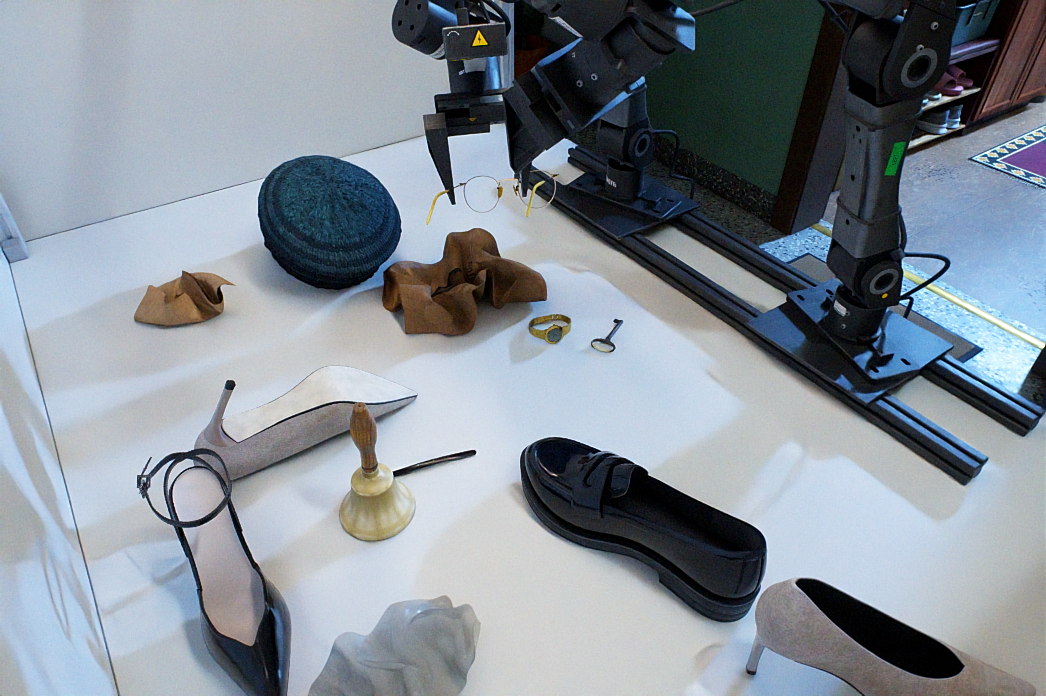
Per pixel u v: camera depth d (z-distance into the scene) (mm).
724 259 1164
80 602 635
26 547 540
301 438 810
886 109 714
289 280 1113
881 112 716
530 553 737
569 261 1158
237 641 613
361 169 1087
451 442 855
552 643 663
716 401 910
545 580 713
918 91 696
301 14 1260
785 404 906
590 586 708
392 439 858
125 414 889
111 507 780
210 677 638
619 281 1115
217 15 1185
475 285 1052
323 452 842
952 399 914
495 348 989
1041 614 687
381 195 1077
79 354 976
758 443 855
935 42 666
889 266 839
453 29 742
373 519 744
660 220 1181
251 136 1323
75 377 940
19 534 537
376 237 1049
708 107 2838
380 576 716
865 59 702
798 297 1013
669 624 678
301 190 1022
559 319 1037
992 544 747
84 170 1192
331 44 1318
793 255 2608
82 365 959
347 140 1438
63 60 1096
